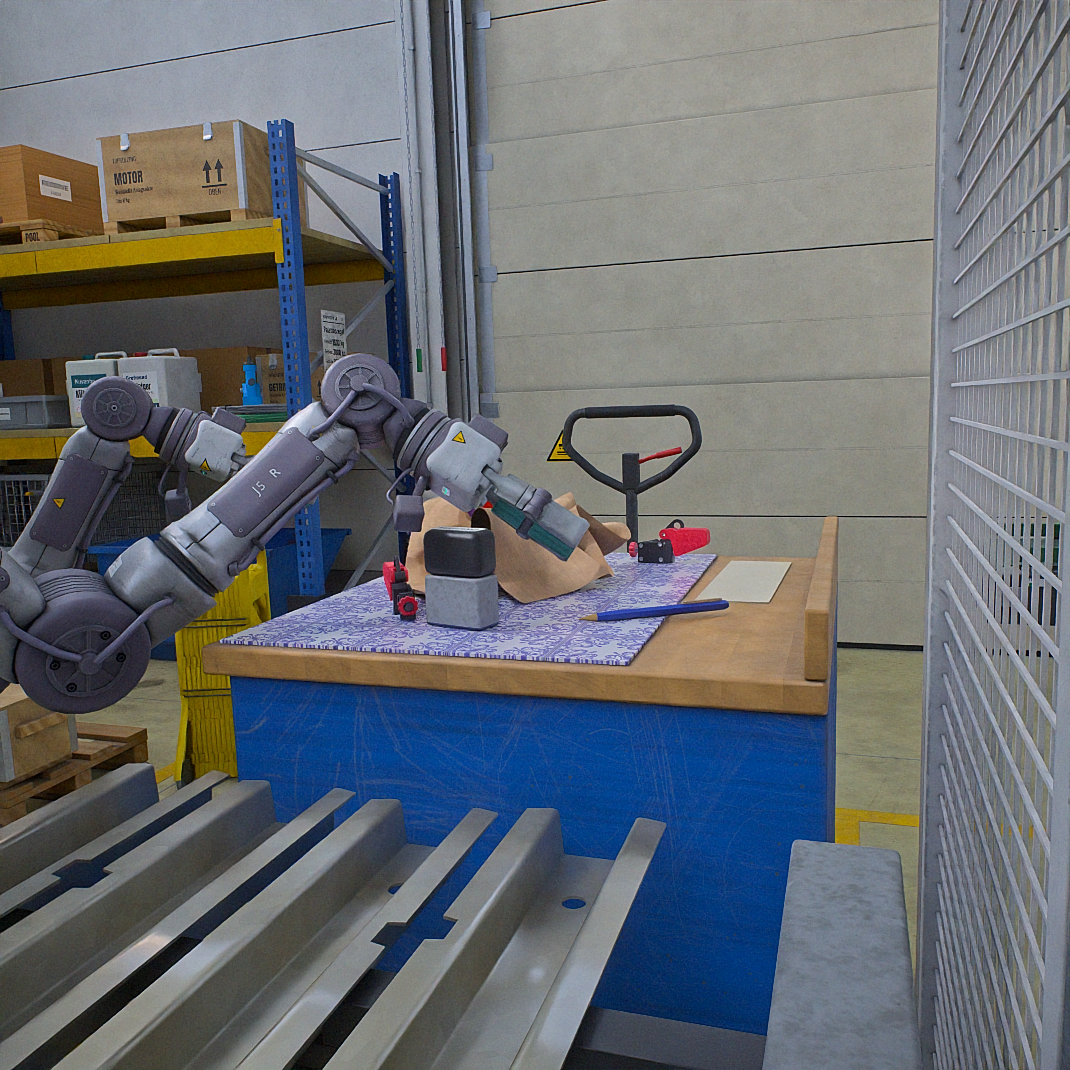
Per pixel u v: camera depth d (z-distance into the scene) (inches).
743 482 184.72
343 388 32.22
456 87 189.72
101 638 28.85
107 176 181.96
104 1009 19.37
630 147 184.09
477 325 198.94
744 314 182.02
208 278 217.09
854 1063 10.87
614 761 27.93
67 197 200.72
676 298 185.53
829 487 179.89
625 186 185.46
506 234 194.20
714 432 185.05
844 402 176.88
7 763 111.55
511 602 36.24
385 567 36.01
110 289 225.78
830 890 14.67
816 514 181.34
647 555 43.92
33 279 217.51
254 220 165.51
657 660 27.97
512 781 29.06
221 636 125.78
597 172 186.73
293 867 23.02
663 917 28.16
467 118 194.83
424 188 193.67
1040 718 23.91
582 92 187.33
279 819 31.98
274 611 192.56
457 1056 18.04
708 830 27.34
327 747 30.96
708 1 177.79
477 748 29.27
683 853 27.68
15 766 112.66
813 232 176.12
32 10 226.54
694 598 36.49
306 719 31.06
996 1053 28.96
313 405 32.29
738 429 183.56
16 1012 19.72
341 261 206.19
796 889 14.74
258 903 21.38
